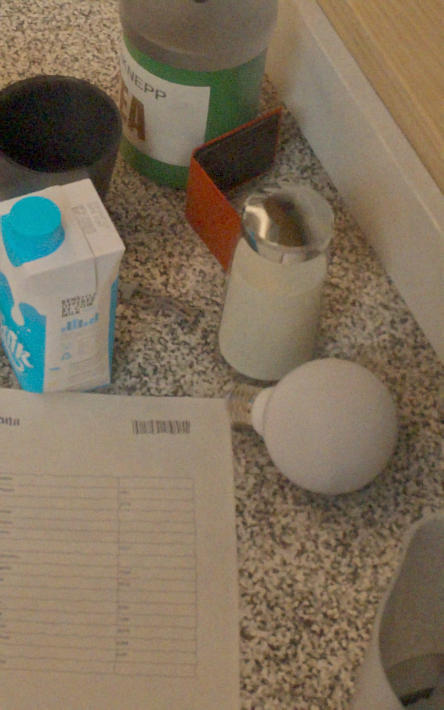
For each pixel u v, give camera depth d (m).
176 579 1.072
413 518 1.101
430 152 0.668
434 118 0.665
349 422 1.060
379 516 1.102
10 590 1.066
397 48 0.689
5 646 1.040
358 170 1.235
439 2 0.707
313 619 1.055
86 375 1.142
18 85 1.228
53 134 1.261
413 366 1.178
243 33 1.192
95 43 1.375
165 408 1.151
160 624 1.052
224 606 1.060
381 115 1.204
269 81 1.351
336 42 1.250
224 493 1.113
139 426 1.144
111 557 1.082
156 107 1.229
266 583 1.071
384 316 1.206
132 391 1.164
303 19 1.266
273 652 1.040
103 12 1.398
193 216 1.247
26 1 1.405
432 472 1.124
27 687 1.023
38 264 1.060
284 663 1.036
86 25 1.388
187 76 1.199
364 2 0.706
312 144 1.301
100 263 1.069
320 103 1.271
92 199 1.094
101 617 1.055
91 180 1.189
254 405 1.120
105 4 1.404
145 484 1.117
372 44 0.694
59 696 1.019
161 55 1.190
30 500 1.108
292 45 1.294
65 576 1.073
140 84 1.227
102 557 1.082
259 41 1.191
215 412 1.150
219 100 1.216
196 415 1.148
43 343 1.105
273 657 1.038
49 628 1.049
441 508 1.106
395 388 1.166
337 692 1.023
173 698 1.020
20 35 1.380
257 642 1.045
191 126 1.231
